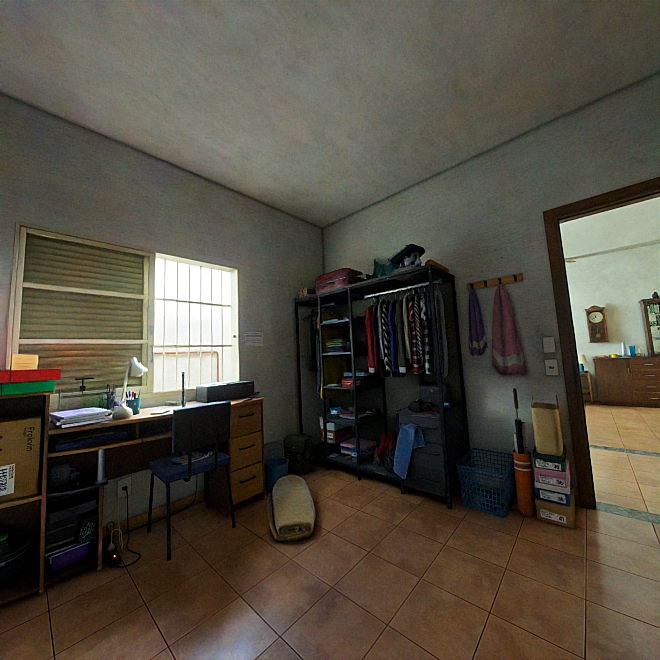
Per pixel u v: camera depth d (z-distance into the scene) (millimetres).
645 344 4994
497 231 2386
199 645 1122
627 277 5185
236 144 2247
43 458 1459
